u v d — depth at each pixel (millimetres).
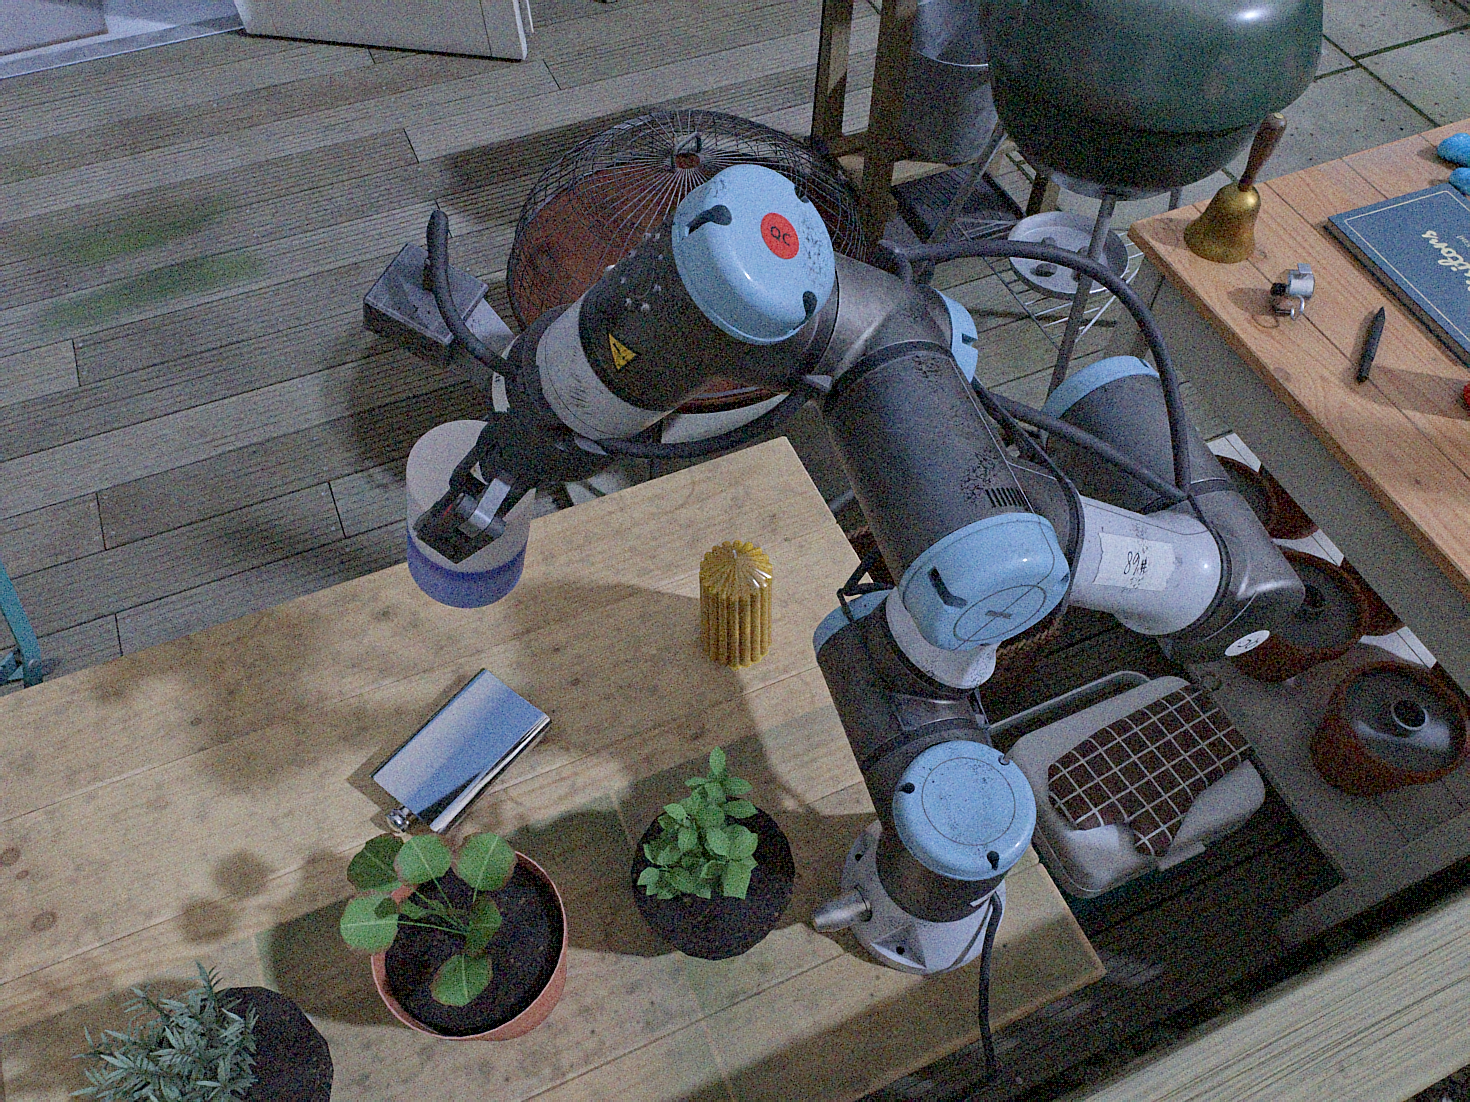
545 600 970
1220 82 1363
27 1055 761
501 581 665
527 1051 767
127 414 2024
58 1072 755
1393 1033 611
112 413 2025
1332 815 1444
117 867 834
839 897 778
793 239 382
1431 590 1074
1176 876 1581
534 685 924
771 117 2550
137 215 2329
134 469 1955
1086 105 1405
